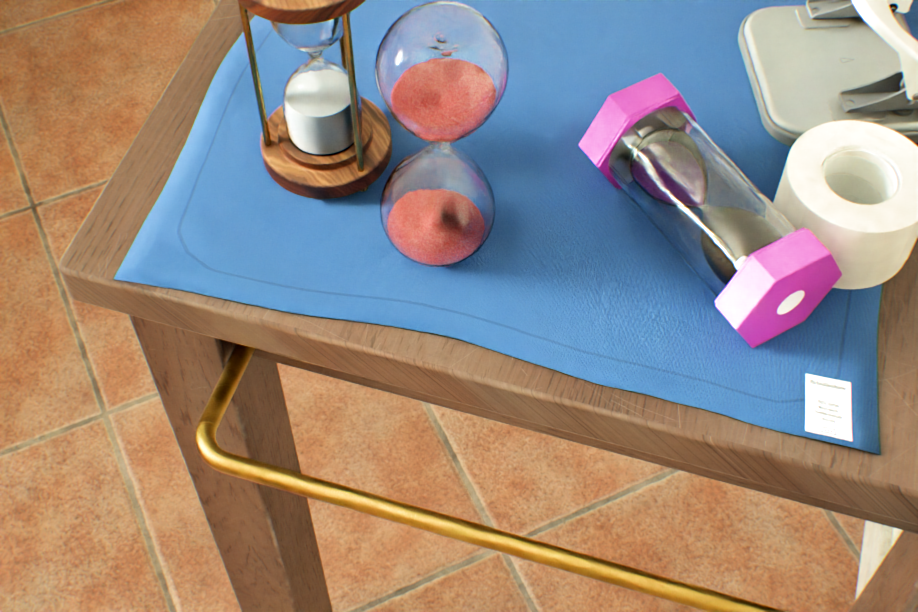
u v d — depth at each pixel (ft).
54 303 5.271
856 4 2.211
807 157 2.182
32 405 4.982
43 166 5.719
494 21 2.633
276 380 2.860
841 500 2.071
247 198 2.351
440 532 2.254
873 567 4.311
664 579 2.187
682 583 2.185
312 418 4.941
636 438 2.113
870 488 2.015
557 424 2.156
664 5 2.658
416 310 2.199
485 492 4.749
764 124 2.443
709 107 2.483
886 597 2.580
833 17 2.538
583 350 2.150
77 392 5.016
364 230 2.304
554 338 2.163
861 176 2.248
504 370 2.132
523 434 4.895
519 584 4.534
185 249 2.281
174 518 4.693
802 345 2.155
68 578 4.556
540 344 2.155
